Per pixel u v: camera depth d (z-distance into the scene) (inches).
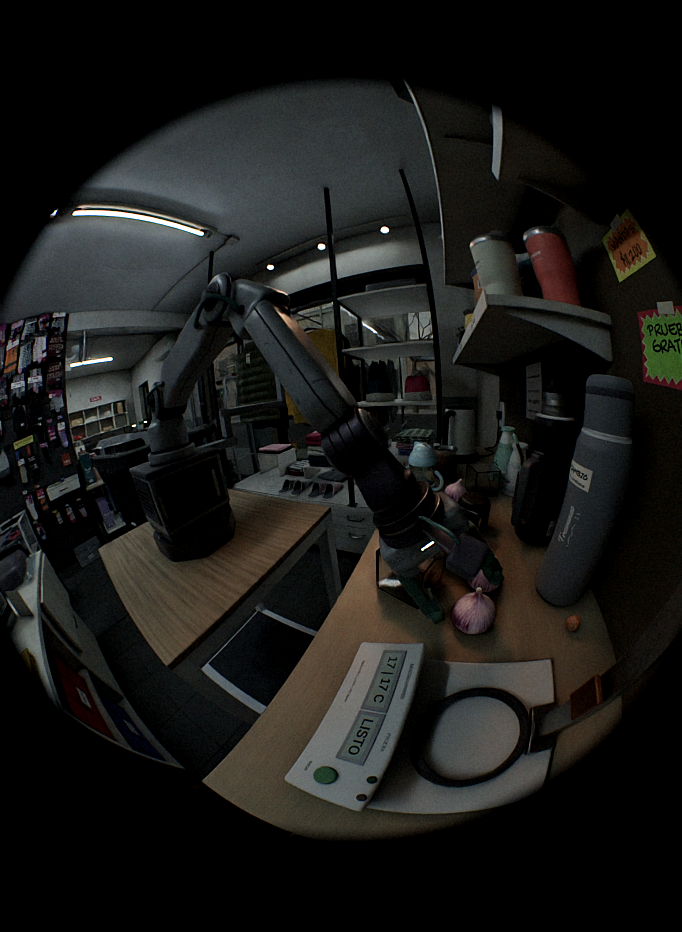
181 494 16.23
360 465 7.49
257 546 18.71
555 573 8.22
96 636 22.53
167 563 15.43
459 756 2.45
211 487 19.25
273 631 32.10
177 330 98.08
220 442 23.55
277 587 54.38
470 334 15.72
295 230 52.68
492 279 10.30
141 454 39.67
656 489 3.65
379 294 41.96
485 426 53.01
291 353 6.97
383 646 7.49
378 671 6.29
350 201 39.98
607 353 6.67
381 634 9.65
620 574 5.18
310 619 44.39
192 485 17.30
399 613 10.84
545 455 11.90
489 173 6.01
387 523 7.46
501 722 3.22
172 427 16.02
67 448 47.51
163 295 67.76
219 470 20.12
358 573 14.38
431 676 6.39
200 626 10.05
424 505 7.19
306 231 54.24
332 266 41.84
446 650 8.03
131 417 163.35
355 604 11.83
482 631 7.89
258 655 26.98
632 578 4.07
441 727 3.98
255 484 78.59
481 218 13.24
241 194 29.14
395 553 7.69
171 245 38.82
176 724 13.30
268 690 21.00
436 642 8.61
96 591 37.18
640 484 4.98
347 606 11.73
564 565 7.71
